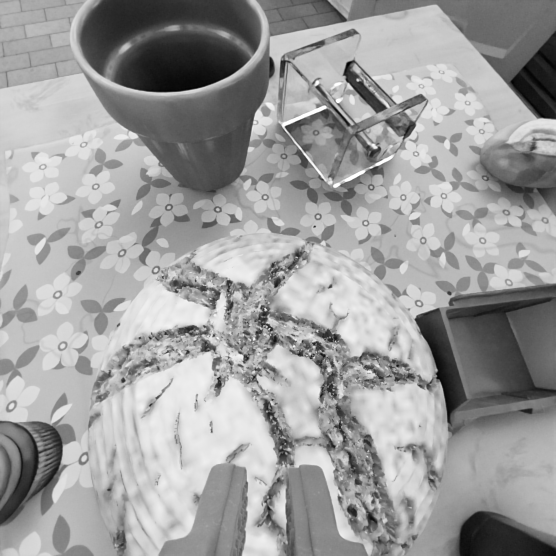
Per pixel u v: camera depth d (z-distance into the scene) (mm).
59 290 250
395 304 206
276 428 158
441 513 212
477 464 224
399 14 415
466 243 290
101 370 183
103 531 196
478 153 331
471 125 346
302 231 284
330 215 292
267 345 174
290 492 68
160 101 166
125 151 304
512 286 277
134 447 157
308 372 166
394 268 276
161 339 178
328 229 286
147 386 165
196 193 292
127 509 152
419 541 205
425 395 180
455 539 207
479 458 225
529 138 277
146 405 162
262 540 143
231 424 154
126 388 168
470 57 391
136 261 263
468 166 324
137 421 160
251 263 198
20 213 272
